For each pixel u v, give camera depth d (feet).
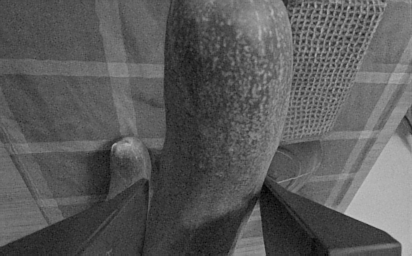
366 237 0.289
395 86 1.395
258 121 0.322
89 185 1.335
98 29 0.903
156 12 0.912
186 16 0.271
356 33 1.057
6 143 1.087
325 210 0.354
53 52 0.914
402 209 2.725
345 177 1.830
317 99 1.233
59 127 1.098
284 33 0.300
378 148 1.712
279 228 0.387
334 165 1.712
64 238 0.265
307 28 1.003
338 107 1.294
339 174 1.790
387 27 1.160
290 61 0.326
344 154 1.663
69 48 0.918
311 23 0.993
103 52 0.952
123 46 0.955
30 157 1.154
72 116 1.080
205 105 0.302
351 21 1.020
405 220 2.657
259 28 0.276
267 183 0.457
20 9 0.819
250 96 0.299
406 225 2.626
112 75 1.013
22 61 0.911
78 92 1.024
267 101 0.315
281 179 1.562
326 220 0.325
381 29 1.159
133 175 1.171
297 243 0.325
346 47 1.094
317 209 0.356
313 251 0.289
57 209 1.387
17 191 1.259
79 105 1.058
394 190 2.843
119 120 1.142
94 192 1.373
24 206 1.327
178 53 0.287
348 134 1.549
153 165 1.346
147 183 0.452
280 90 0.324
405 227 2.611
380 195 2.768
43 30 0.868
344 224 0.317
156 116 1.172
